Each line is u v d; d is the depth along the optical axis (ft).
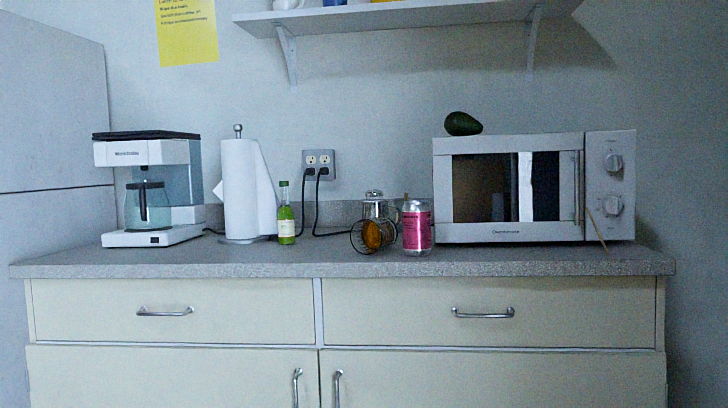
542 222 3.872
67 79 4.953
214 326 3.930
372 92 5.431
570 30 5.115
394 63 5.373
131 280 3.987
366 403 3.760
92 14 5.763
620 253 3.551
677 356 5.267
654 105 5.076
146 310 3.984
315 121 5.540
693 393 5.280
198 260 3.870
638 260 3.340
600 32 5.080
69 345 4.065
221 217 5.702
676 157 5.093
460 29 5.254
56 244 4.756
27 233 4.414
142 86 5.763
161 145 4.440
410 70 5.358
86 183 5.196
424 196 5.459
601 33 5.080
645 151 5.127
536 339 3.616
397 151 5.453
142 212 4.444
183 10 5.617
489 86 5.268
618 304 3.520
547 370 3.564
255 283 3.854
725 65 4.958
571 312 3.567
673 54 5.010
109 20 5.743
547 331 3.601
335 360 3.761
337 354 3.755
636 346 3.530
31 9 5.855
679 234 5.156
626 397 3.509
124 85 5.790
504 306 3.624
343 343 3.806
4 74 4.209
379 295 3.736
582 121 5.180
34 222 4.496
